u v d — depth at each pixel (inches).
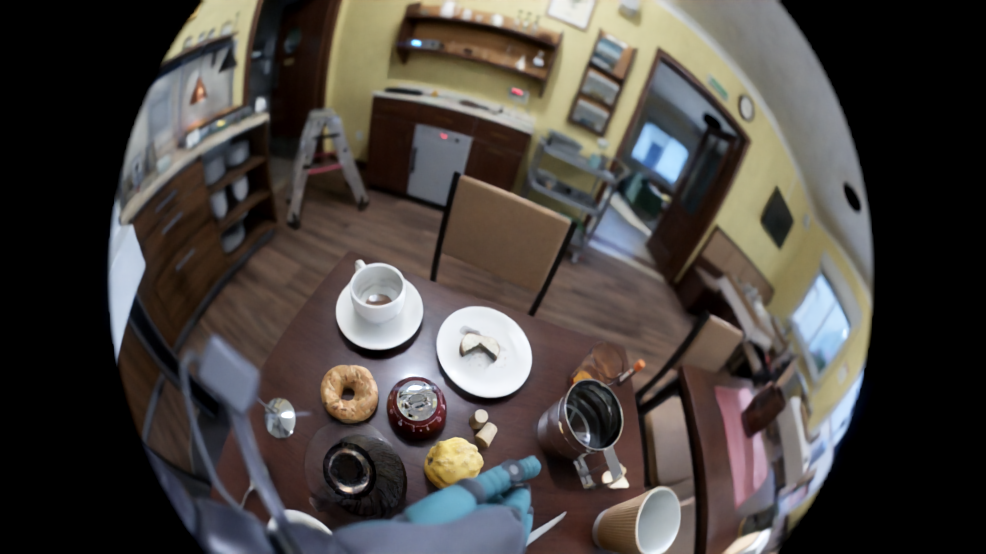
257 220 48.07
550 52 59.77
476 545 2.80
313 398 10.35
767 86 25.33
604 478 11.09
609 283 85.39
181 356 17.61
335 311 14.79
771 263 77.67
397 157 73.15
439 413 11.28
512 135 64.32
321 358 12.19
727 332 24.03
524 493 4.92
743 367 67.06
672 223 107.27
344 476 8.23
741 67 32.28
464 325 17.10
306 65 58.03
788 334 65.10
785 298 73.79
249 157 36.61
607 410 12.60
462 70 68.50
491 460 11.40
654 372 59.47
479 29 57.79
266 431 7.57
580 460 11.84
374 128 67.18
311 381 10.95
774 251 73.01
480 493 4.23
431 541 2.57
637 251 118.64
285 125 74.86
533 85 68.71
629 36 49.15
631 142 202.34
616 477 8.79
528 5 50.39
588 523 9.14
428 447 11.01
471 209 28.13
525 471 5.33
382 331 14.70
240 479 4.56
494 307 19.72
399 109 62.95
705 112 106.74
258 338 33.33
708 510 8.40
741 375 66.20
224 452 4.85
